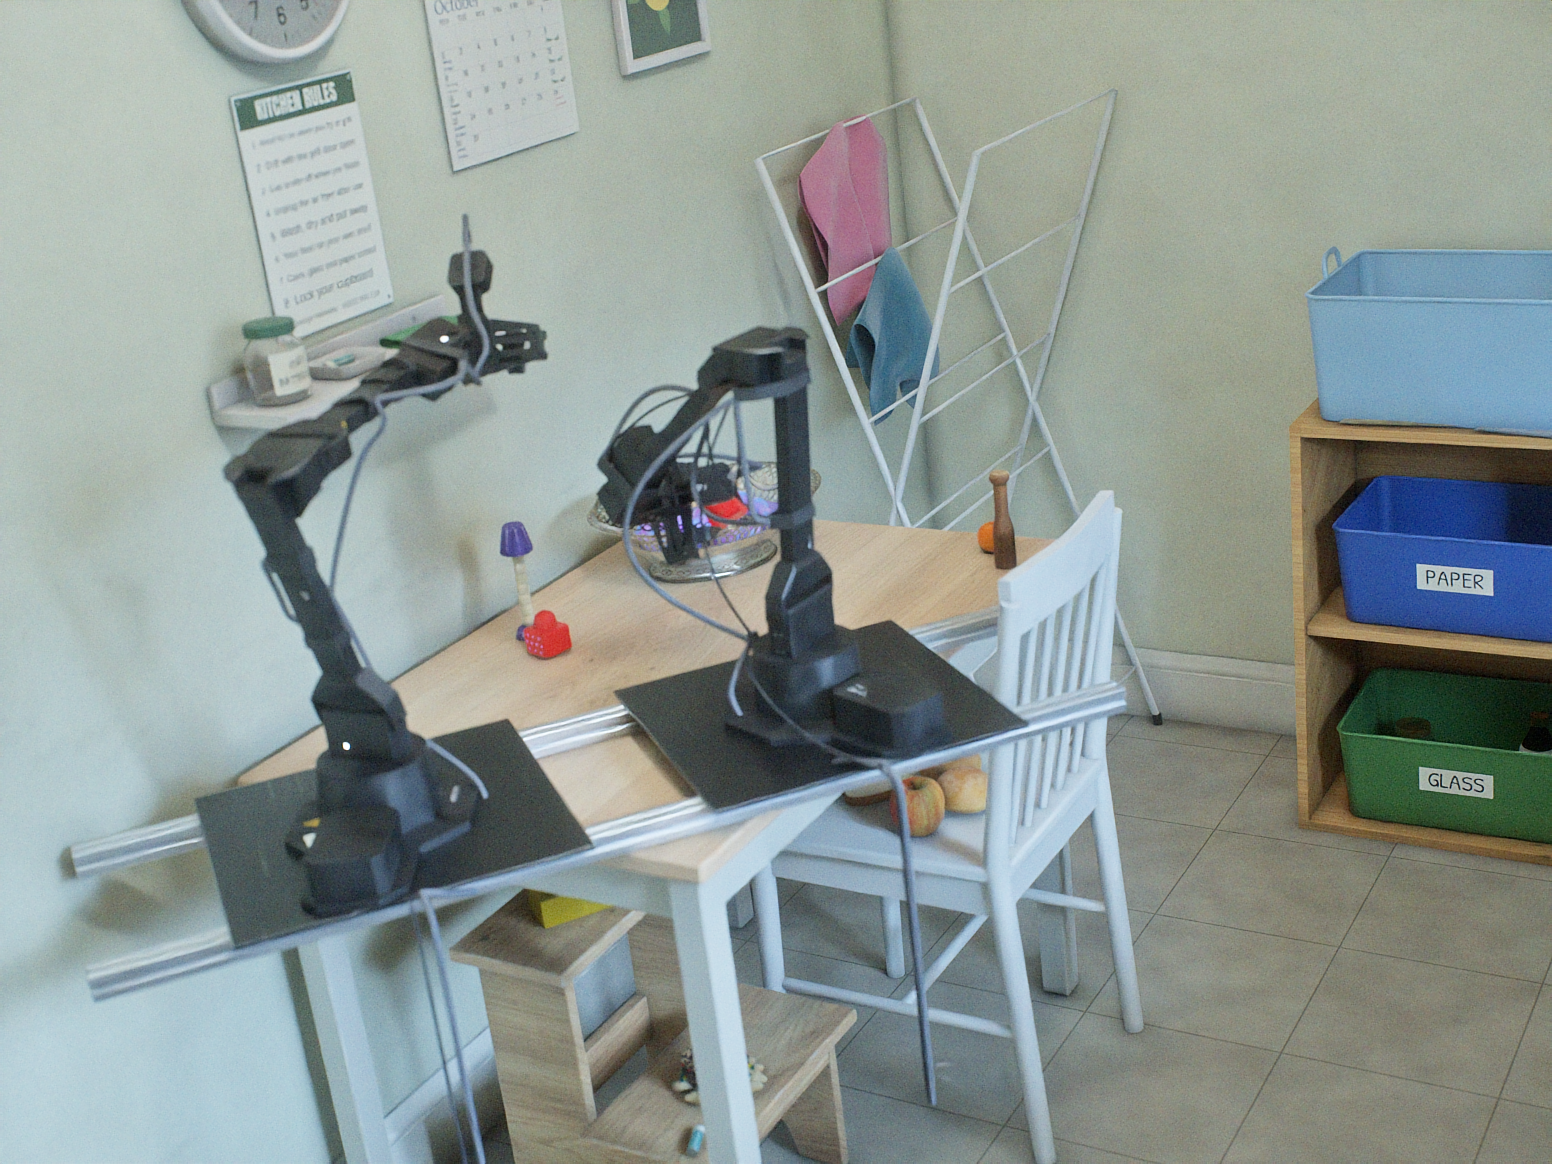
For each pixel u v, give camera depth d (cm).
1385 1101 279.6
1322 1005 302.7
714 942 219.1
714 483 245.8
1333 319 318.2
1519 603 321.0
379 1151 266.4
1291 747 382.1
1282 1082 286.3
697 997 221.8
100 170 223.6
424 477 275.2
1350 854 342.8
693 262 327.7
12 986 223.2
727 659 263.2
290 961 261.0
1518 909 320.9
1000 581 245.8
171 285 233.8
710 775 223.4
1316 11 337.0
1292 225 352.4
